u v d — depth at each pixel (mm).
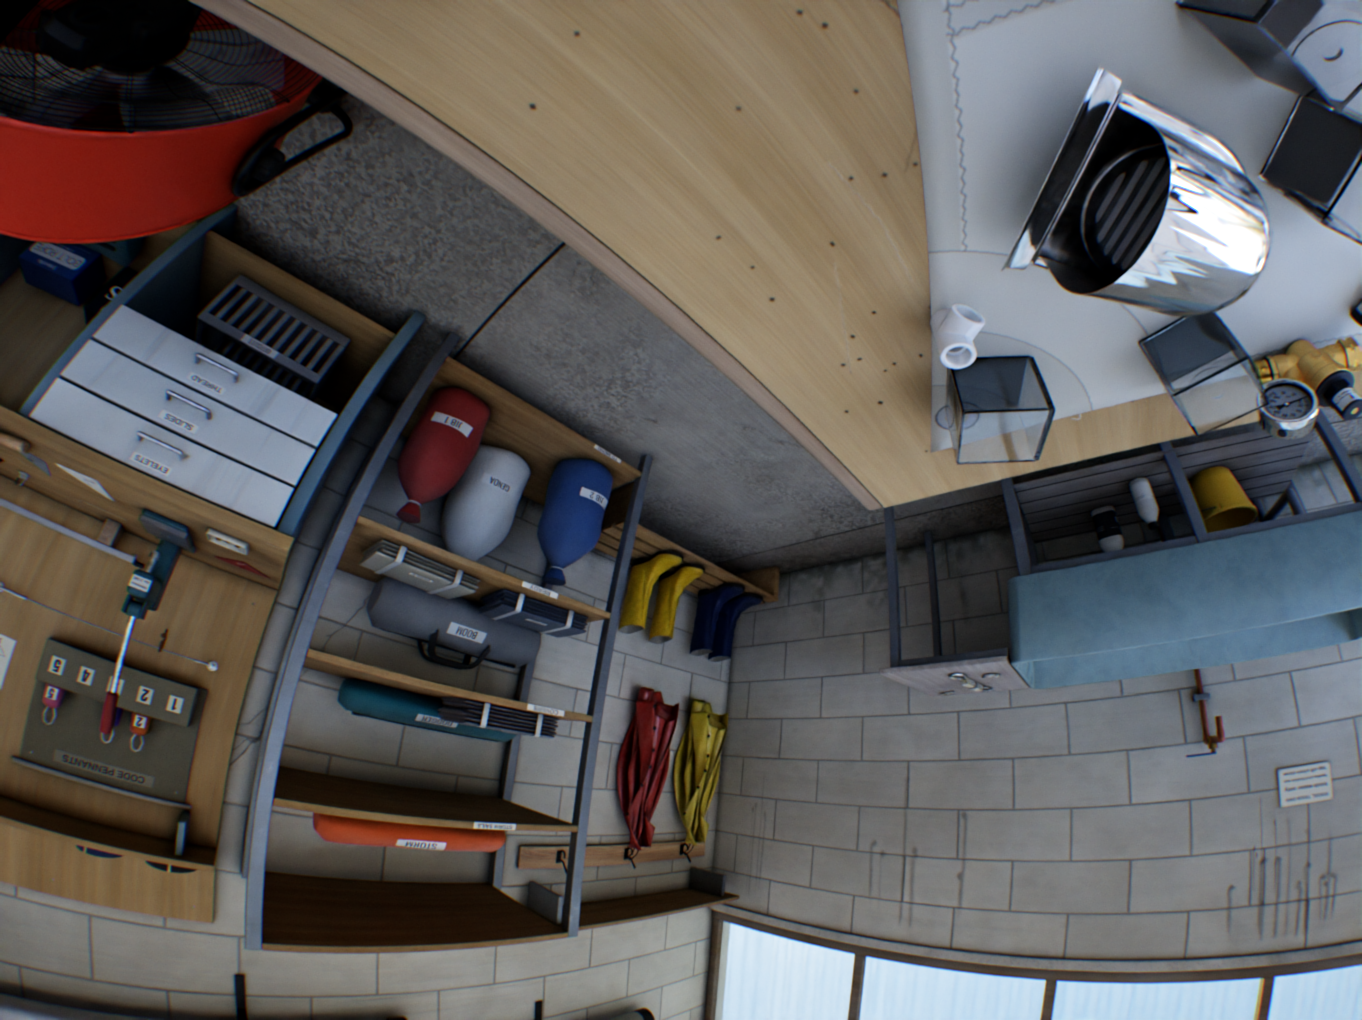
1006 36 138
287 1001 749
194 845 729
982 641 2011
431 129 199
